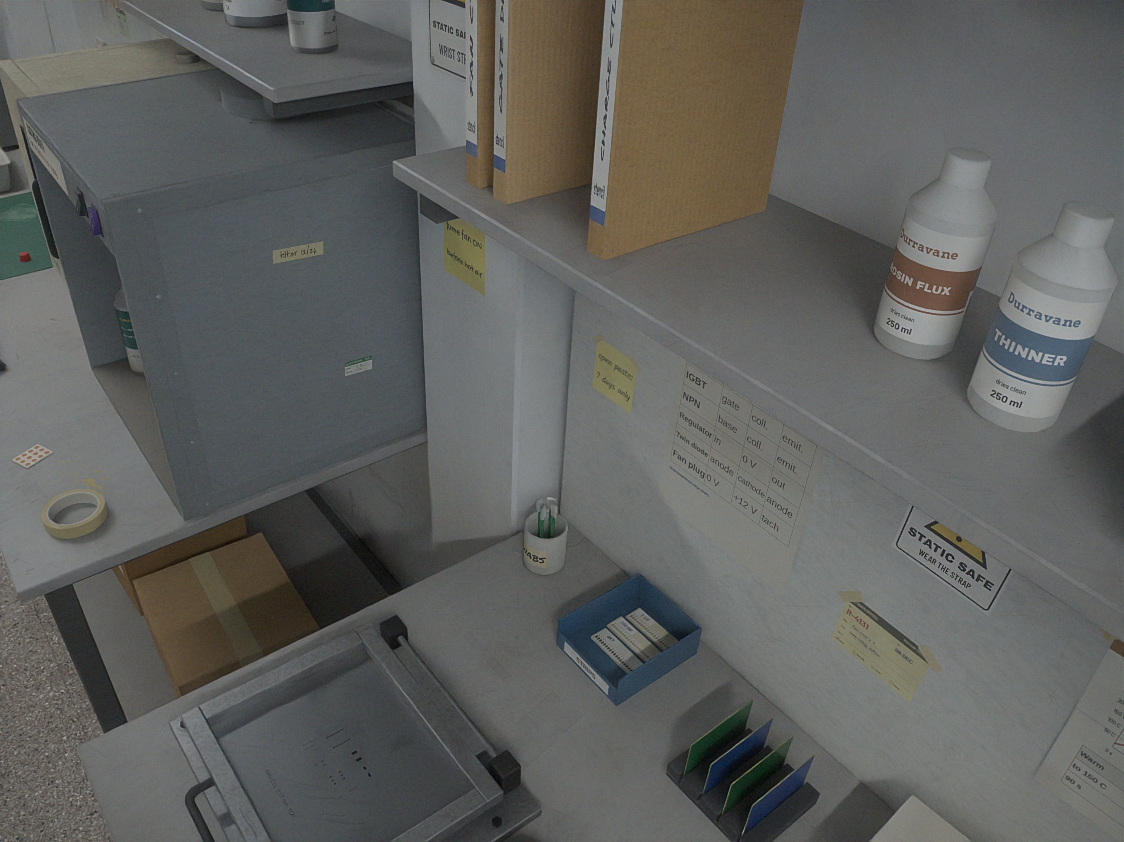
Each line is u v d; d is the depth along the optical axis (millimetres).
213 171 1109
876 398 581
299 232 1196
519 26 721
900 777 965
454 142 1121
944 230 567
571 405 1243
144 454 1416
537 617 1199
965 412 573
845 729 1012
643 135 681
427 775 966
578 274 706
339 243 1243
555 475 1353
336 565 2298
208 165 1125
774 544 1002
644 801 987
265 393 1289
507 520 1358
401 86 1210
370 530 2367
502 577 1256
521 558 1288
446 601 1214
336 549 2345
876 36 785
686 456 1075
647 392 1098
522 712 1076
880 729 966
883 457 529
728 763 975
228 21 1327
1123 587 449
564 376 1252
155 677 1984
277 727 1004
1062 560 463
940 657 865
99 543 1266
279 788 943
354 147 1200
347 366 1358
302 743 990
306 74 1125
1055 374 528
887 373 607
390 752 987
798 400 574
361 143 1213
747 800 970
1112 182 669
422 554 2119
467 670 1122
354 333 1336
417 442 1520
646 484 1164
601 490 1255
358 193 1223
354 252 1266
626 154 680
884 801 999
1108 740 741
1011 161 727
